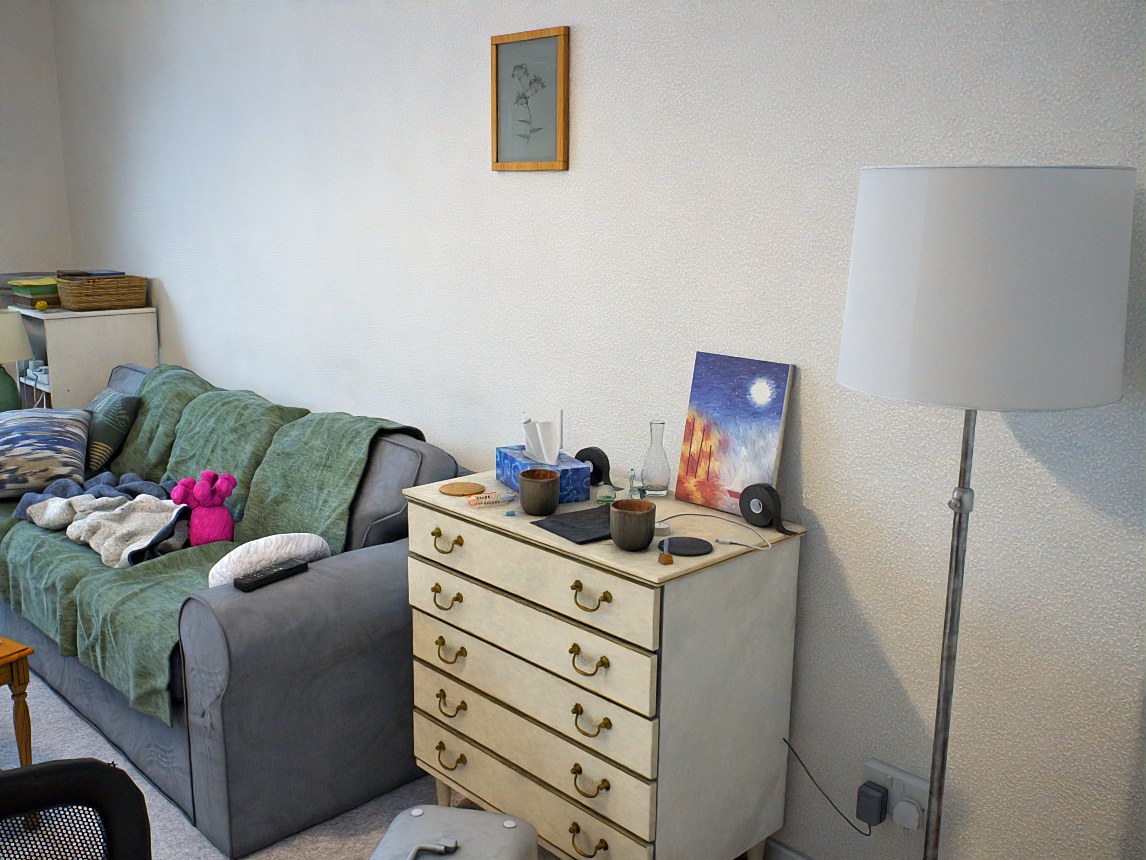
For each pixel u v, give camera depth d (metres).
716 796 2.087
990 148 1.797
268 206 3.565
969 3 1.790
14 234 4.750
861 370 1.555
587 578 1.977
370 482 2.740
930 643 2.003
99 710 2.883
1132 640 1.737
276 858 2.382
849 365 1.589
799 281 2.104
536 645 2.107
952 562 1.675
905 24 1.876
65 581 2.826
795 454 2.166
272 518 2.921
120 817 0.897
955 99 1.829
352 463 2.782
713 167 2.218
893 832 2.118
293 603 2.345
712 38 2.176
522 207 2.659
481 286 2.816
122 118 4.317
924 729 2.037
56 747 2.844
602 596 1.933
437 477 2.670
